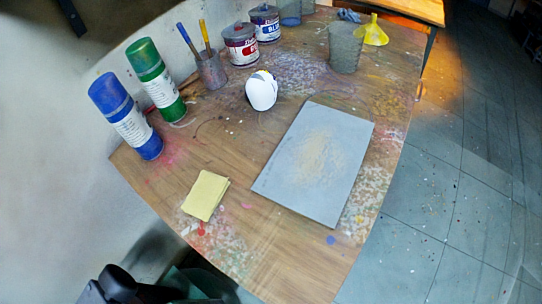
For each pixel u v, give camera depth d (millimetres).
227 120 511
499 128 1340
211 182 410
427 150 1344
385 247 1061
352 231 343
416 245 1030
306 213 360
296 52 636
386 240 1081
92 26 338
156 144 458
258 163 438
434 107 1545
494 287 750
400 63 569
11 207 277
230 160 449
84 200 481
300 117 474
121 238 647
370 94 507
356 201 371
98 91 298
